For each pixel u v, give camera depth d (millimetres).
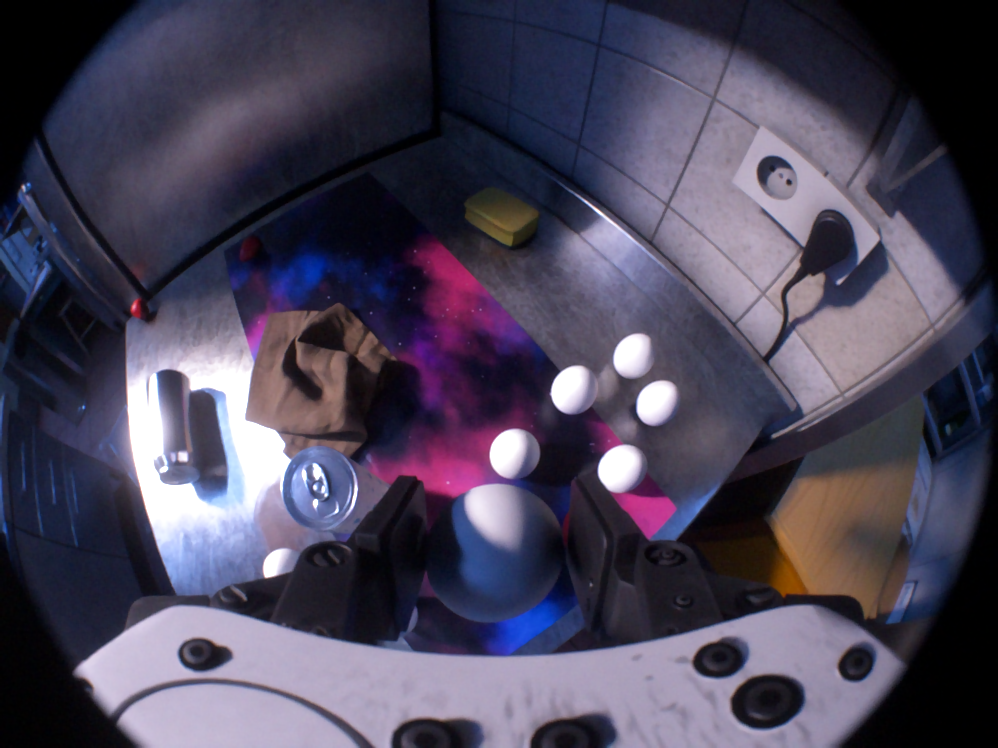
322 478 195
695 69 212
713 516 707
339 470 201
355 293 418
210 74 253
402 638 261
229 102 312
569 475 333
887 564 358
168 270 436
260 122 376
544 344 396
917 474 643
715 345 370
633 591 57
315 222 478
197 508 295
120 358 1352
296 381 334
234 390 359
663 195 352
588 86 327
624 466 283
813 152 170
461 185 519
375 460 333
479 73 446
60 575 328
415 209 491
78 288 969
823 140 154
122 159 236
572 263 450
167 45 157
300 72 349
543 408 362
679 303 389
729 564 733
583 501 87
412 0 333
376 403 359
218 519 293
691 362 392
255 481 316
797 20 84
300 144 456
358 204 496
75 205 209
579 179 448
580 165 429
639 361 338
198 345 385
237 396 356
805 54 108
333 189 518
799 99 148
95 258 294
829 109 128
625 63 266
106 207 262
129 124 206
